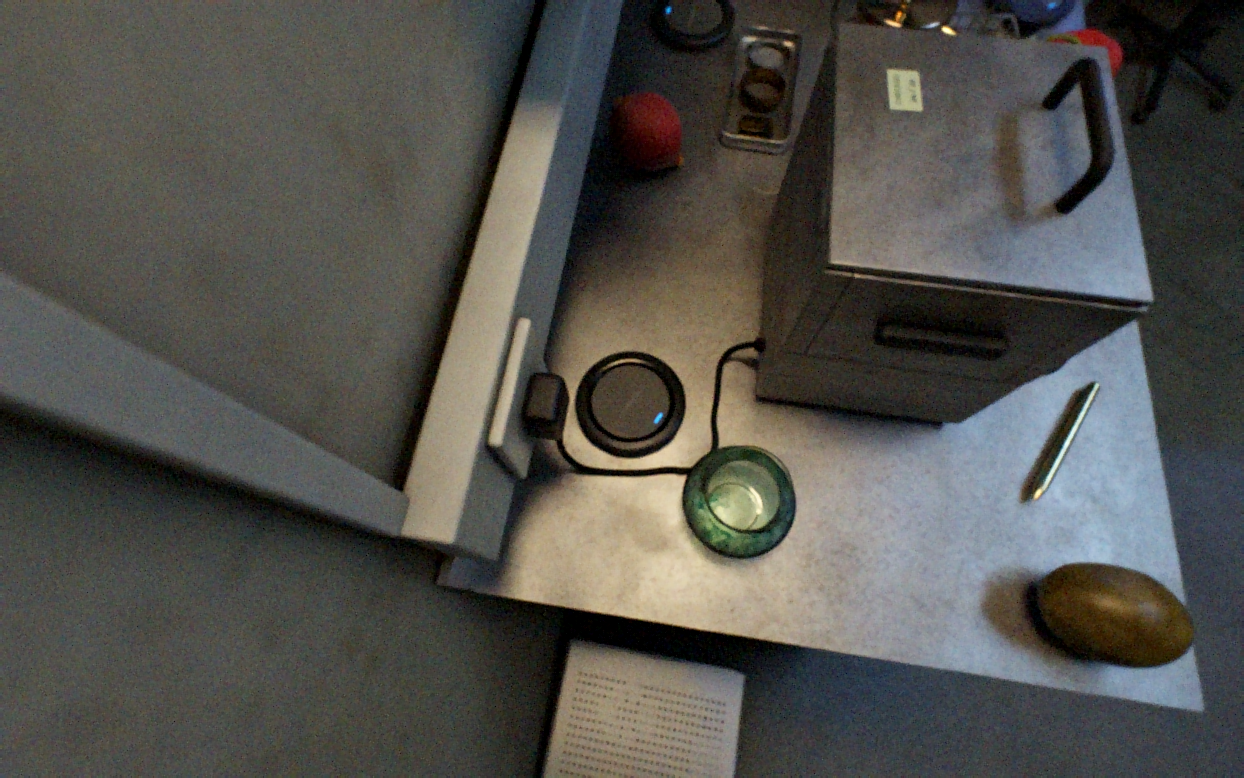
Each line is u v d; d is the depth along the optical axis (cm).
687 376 53.6
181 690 19.1
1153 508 48.7
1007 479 49.8
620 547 48.3
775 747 117.9
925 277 32.4
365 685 32.6
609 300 56.5
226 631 20.9
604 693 111.7
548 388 36.3
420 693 41.6
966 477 49.9
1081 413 50.3
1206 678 121.2
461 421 32.2
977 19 69.3
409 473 31.3
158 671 18.1
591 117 50.8
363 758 33.7
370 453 29.5
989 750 117.2
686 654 124.3
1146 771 115.5
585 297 56.7
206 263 17.8
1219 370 145.4
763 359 49.9
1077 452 50.5
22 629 13.9
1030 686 121.1
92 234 14.2
